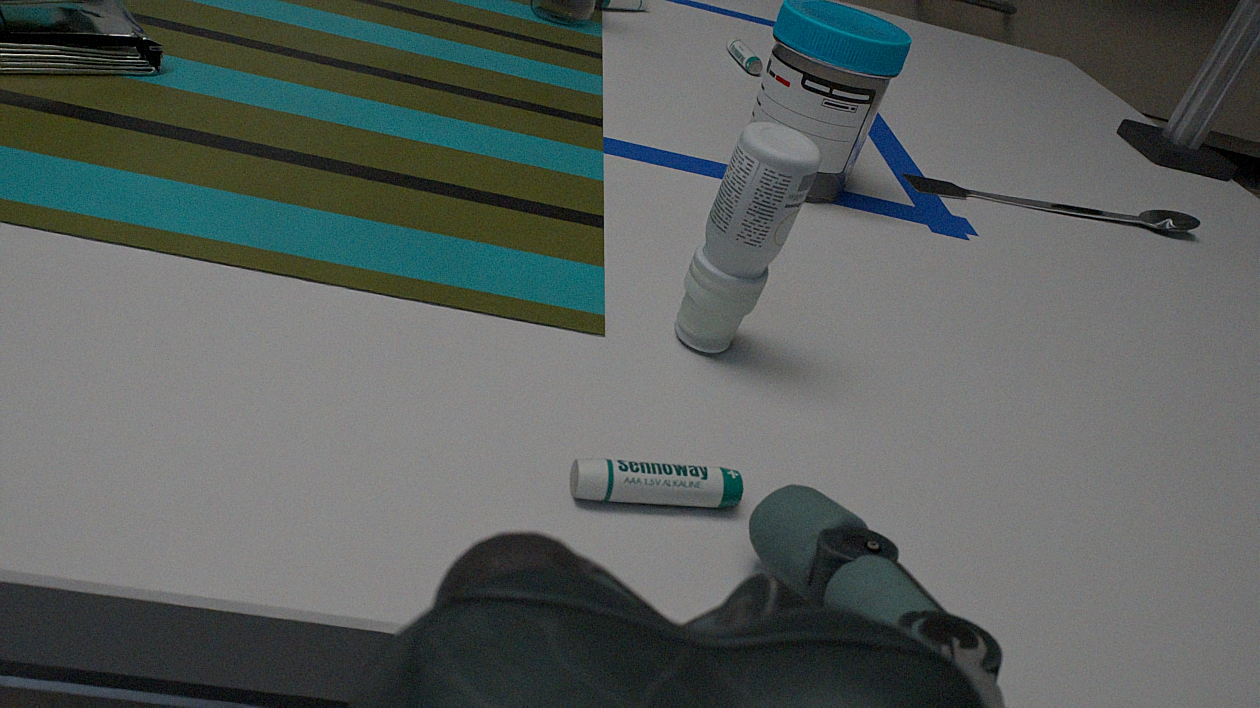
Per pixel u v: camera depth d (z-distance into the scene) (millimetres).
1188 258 492
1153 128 677
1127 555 264
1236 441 336
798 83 398
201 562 187
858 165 487
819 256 381
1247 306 454
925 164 515
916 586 179
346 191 326
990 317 372
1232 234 548
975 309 375
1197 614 250
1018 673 216
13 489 191
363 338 261
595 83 489
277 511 203
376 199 327
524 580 95
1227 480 312
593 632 88
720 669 88
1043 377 341
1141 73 1029
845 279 369
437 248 309
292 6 473
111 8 373
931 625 162
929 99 636
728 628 97
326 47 437
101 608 180
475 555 104
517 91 450
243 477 208
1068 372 349
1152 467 307
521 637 86
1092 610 241
